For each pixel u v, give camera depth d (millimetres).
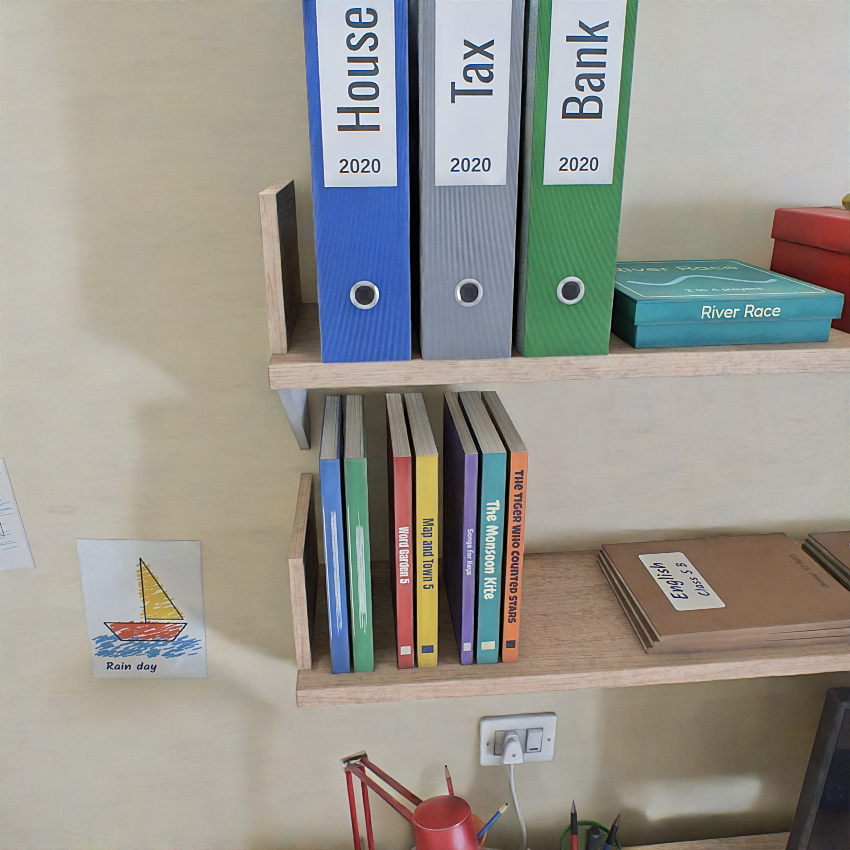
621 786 1126
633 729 1085
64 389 827
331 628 722
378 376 609
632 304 623
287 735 1035
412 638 735
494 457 670
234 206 771
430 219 564
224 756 1040
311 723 1030
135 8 697
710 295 630
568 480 923
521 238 599
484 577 716
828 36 757
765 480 947
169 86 724
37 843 1072
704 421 908
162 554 911
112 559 908
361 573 702
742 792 1154
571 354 613
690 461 927
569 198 566
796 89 774
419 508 682
